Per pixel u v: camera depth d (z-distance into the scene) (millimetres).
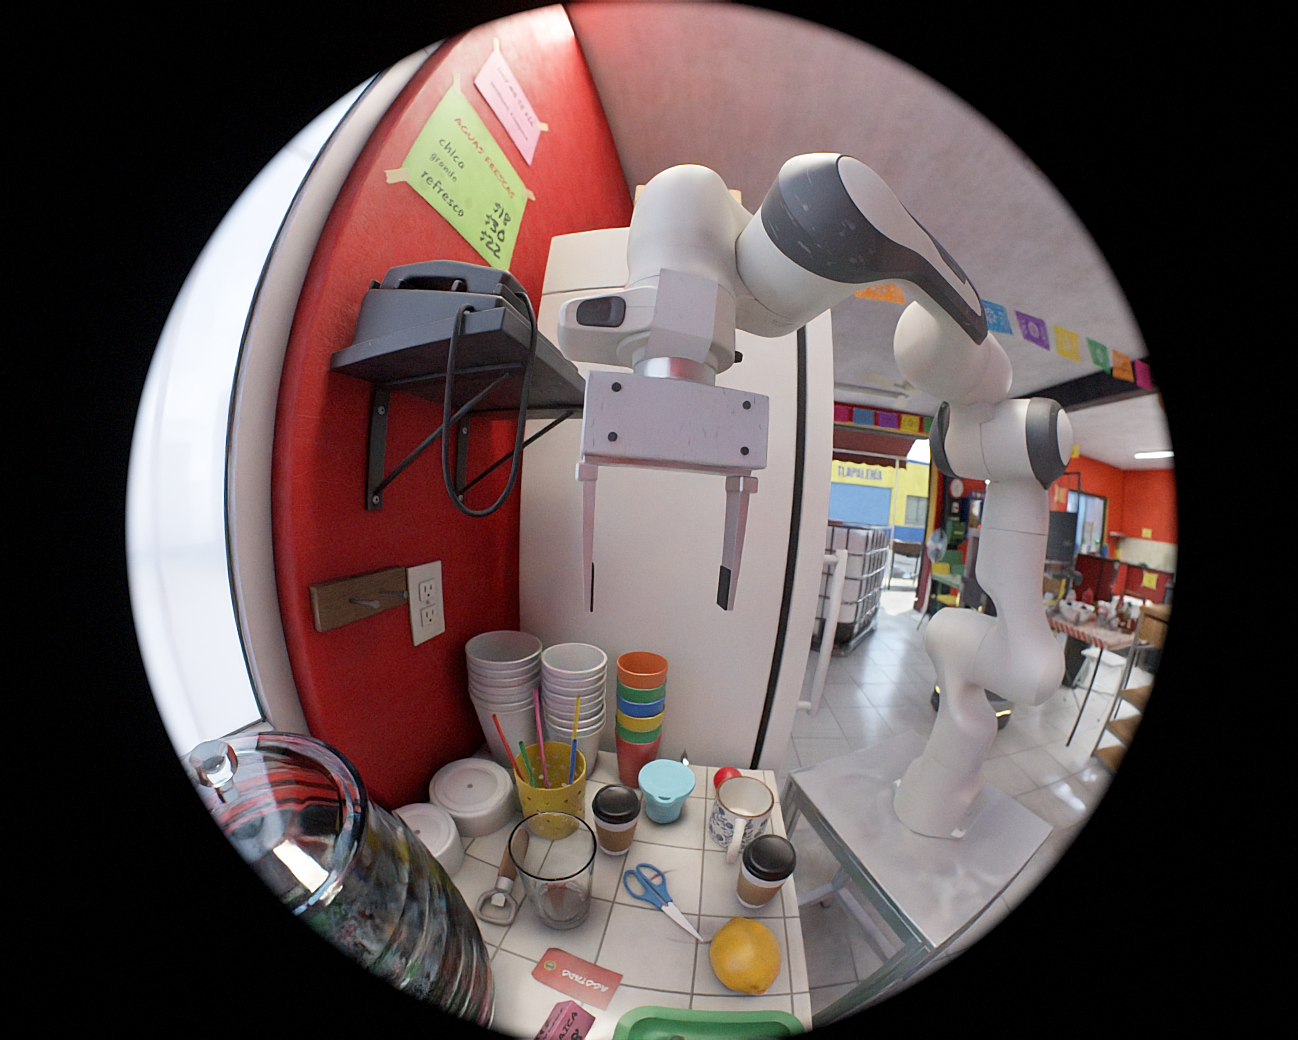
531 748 456
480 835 366
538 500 621
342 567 308
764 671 581
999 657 337
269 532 248
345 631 309
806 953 543
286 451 239
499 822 389
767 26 338
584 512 232
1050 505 3474
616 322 201
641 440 216
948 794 361
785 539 559
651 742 504
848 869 367
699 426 223
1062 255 689
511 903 265
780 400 542
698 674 600
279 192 150
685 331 200
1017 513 334
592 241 567
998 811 346
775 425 547
